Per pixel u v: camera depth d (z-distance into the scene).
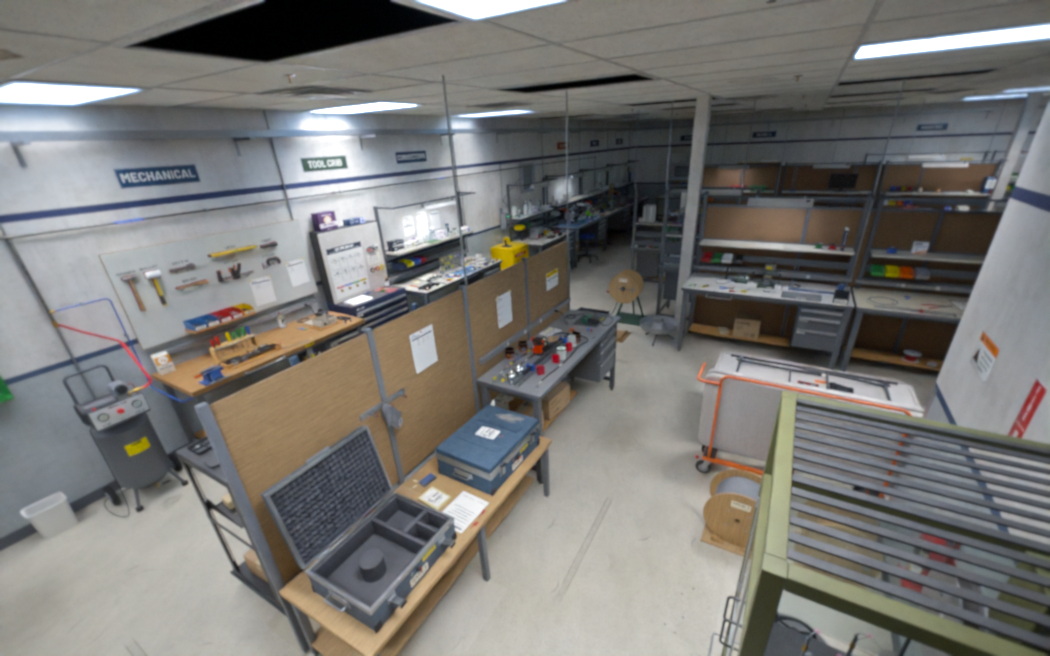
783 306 5.736
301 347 4.379
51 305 3.338
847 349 4.878
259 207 4.507
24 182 3.113
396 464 2.943
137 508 3.631
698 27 1.829
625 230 12.751
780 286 5.366
